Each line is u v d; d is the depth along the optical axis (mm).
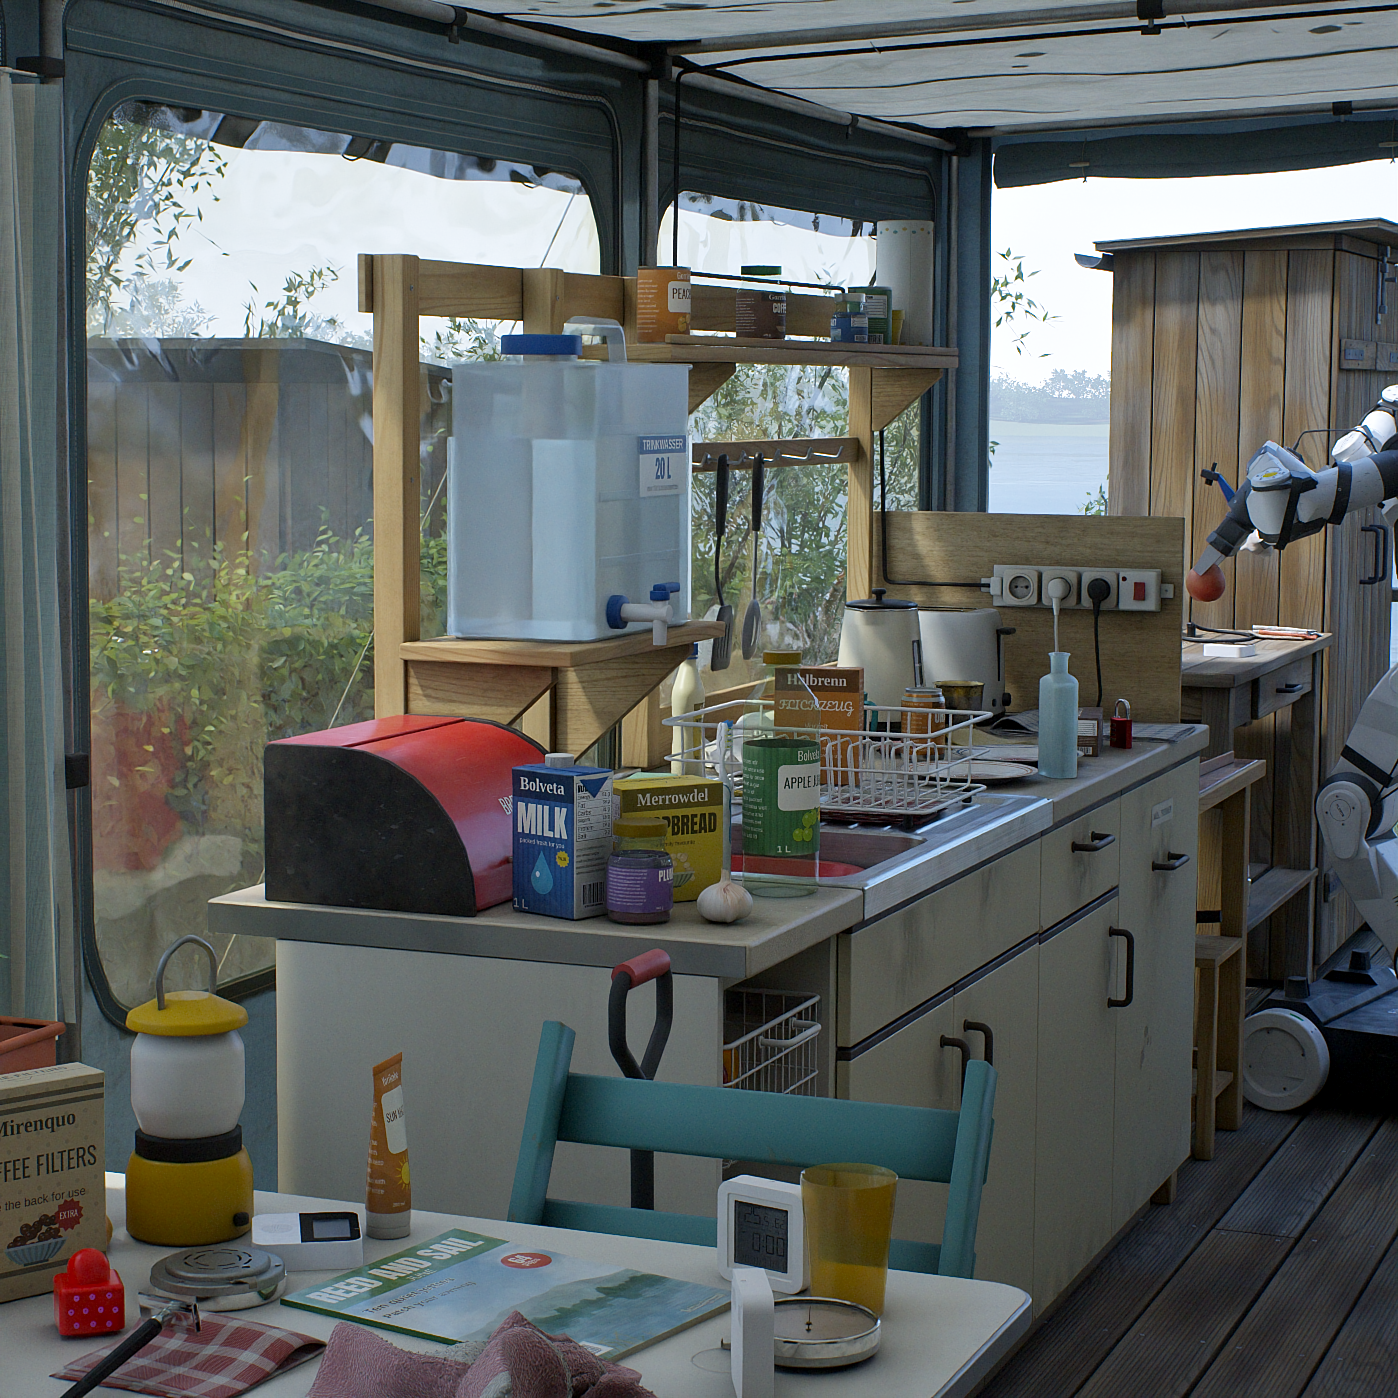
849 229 5346
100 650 7136
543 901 3133
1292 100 5277
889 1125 2443
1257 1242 4896
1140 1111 4698
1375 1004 5987
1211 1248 4860
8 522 2847
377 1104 2374
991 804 4030
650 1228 2482
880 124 5290
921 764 4304
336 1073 3186
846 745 4022
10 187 2825
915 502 12937
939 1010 3659
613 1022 2626
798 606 11311
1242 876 5577
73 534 3078
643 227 4356
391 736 3291
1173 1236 4930
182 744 7756
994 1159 3921
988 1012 3863
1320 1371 4253
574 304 4049
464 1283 2259
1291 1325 4465
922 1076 3606
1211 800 5146
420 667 3540
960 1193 2365
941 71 4602
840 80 4662
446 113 3812
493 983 3103
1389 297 7405
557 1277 2275
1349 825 5842
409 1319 2173
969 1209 2364
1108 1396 4142
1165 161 5512
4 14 2919
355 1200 3193
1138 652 5015
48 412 2899
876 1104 2456
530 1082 3098
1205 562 5826
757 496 4595
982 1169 2394
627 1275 2281
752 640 4620
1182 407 6919
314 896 3195
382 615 3547
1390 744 5834
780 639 10922
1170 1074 4888
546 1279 2270
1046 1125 4163
